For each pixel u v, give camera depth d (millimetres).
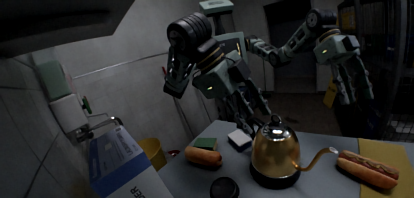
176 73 358
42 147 170
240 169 382
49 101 326
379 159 209
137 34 1235
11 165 80
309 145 372
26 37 106
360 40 759
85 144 582
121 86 1145
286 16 3008
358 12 687
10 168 77
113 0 165
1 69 117
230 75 231
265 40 2577
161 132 1499
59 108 326
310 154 339
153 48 1392
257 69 2973
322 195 218
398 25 318
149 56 1357
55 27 132
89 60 919
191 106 1877
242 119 277
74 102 363
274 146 270
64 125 336
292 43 442
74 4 130
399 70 367
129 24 1159
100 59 988
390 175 142
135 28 1212
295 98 2418
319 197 218
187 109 1818
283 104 2348
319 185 243
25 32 103
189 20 209
